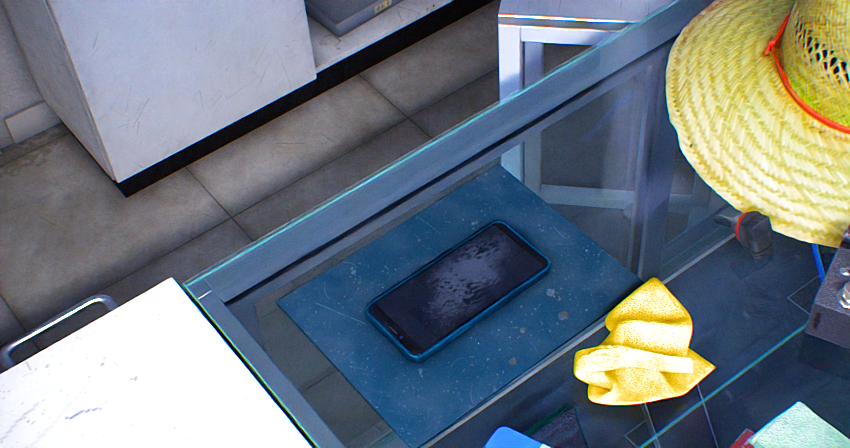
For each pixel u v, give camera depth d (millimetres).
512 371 1001
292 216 2434
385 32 2640
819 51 1083
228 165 2543
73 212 2480
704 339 1562
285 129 2605
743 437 1082
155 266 2369
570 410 1337
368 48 2681
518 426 1493
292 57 2485
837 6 1056
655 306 1005
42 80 2479
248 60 2415
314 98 2665
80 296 2331
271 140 2585
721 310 1591
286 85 2522
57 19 2089
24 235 2446
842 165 1095
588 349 974
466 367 1006
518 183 1142
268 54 2439
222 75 2396
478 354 1014
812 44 1089
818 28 1078
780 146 1117
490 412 1509
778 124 1128
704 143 1150
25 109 2594
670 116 1186
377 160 2525
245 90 2458
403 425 973
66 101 2382
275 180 2505
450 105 2622
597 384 976
